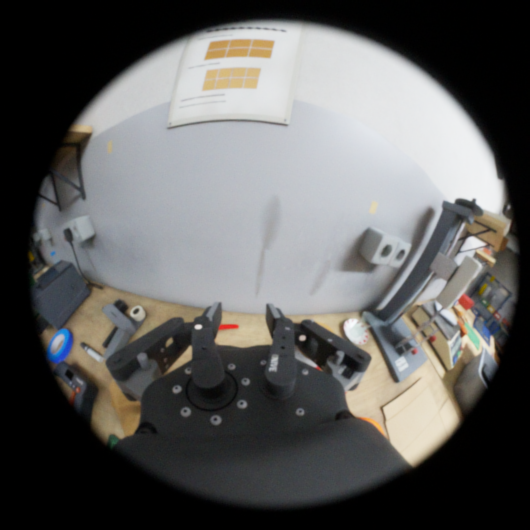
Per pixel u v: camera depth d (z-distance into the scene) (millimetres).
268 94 105
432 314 313
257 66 65
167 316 320
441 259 191
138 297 336
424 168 154
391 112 96
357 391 207
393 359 255
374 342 335
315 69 68
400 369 221
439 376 155
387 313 381
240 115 126
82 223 131
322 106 119
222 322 356
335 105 114
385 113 102
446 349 195
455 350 172
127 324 215
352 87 82
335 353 61
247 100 110
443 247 196
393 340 315
